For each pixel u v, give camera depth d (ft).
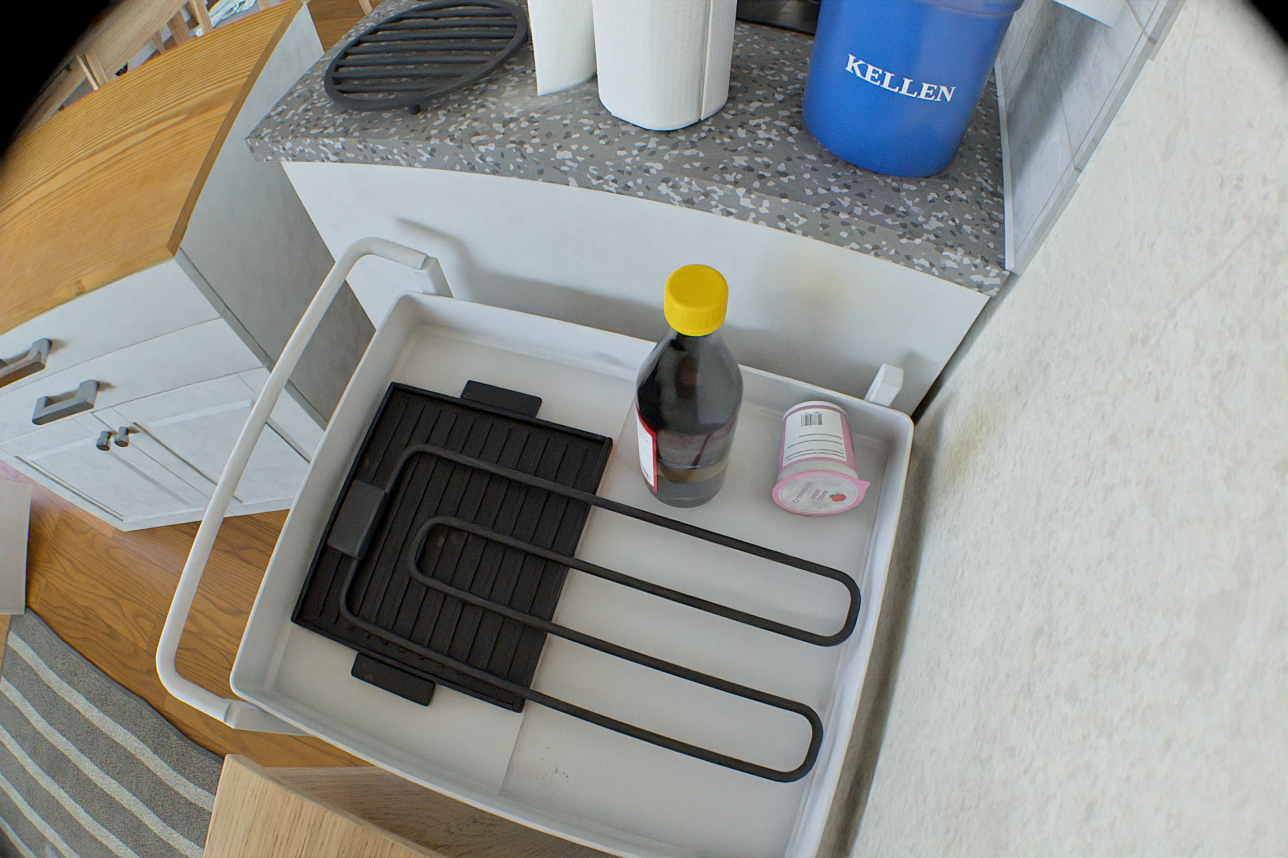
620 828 1.485
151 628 3.855
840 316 1.620
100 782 3.403
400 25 1.489
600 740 1.554
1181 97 0.609
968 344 1.593
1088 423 0.856
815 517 1.746
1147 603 0.609
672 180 1.340
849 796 1.521
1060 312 1.027
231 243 2.269
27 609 3.795
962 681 1.091
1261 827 0.328
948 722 1.091
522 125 1.376
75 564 3.973
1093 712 0.654
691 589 1.679
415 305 1.810
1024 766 0.772
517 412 1.789
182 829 3.375
